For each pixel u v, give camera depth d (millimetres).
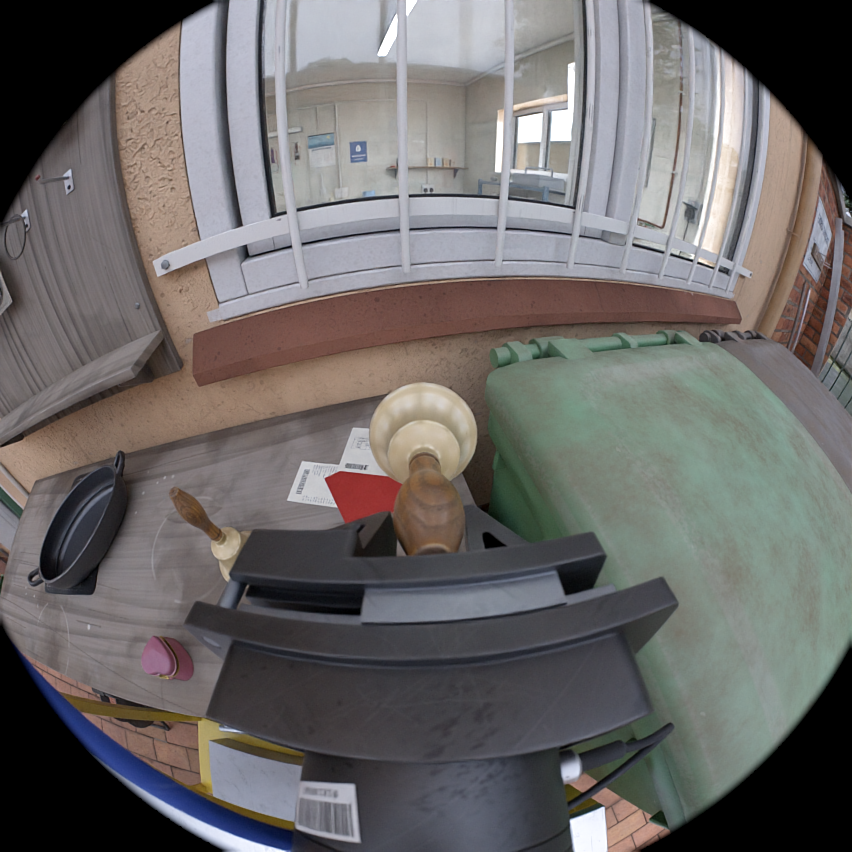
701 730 71
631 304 518
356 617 56
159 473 413
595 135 312
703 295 603
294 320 396
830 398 331
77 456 386
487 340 546
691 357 356
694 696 92
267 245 341
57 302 194
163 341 335
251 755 372
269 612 56
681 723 85
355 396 550
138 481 395
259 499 395
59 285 182
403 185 299
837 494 153
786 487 184
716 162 289
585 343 420
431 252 405
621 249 465
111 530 291
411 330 429
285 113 193
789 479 191
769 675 69
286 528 366
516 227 422
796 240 435
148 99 101
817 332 1047
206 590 288
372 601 54
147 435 443
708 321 608
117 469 339
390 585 56
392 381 551
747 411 276
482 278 456
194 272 307
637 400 284
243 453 455
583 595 54
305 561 61
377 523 98
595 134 311
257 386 470
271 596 62
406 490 106
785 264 542
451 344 531
